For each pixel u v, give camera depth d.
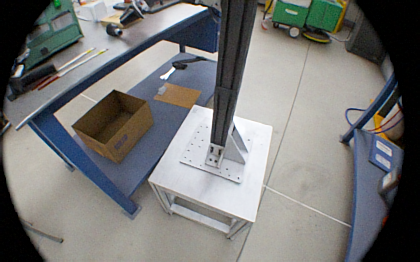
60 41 0.470
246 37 0.340
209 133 0.774
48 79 0.402
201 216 0.880
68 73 0.416
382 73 2.189
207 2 0.468
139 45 0.522
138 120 1.034
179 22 0.639
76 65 0.432
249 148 0.730
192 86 1.471
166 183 0.638
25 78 0.356
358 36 2.423
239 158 0.664
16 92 0.343
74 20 0.478
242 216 0.572
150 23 0.621
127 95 1.096
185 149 0.719
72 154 0.493
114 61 0.511
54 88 0.378
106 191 0.703
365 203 0.871
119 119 1.216
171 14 0.687
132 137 1.036
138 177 0.958
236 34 0.343
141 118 1.054
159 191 0.700
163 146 1.089
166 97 1.372
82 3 3.521
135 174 0.969
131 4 0.486
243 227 0.652
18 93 0.350
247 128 0.811
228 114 0.516
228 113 0.526
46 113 0.380
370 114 1.103
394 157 1.062
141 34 0.556
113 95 1.133
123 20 0.512
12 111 0.331
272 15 2.627
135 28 0.591
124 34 0.559
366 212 0.838
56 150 1.005
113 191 0.747
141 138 1.124
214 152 0.682
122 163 1.009
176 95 1.390
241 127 0.814
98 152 1.026
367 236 0.755
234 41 0.355
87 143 1.000
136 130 1.050
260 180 0.653
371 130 1.407
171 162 0.692
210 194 0.617
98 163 1.003
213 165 0.668
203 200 0.603
